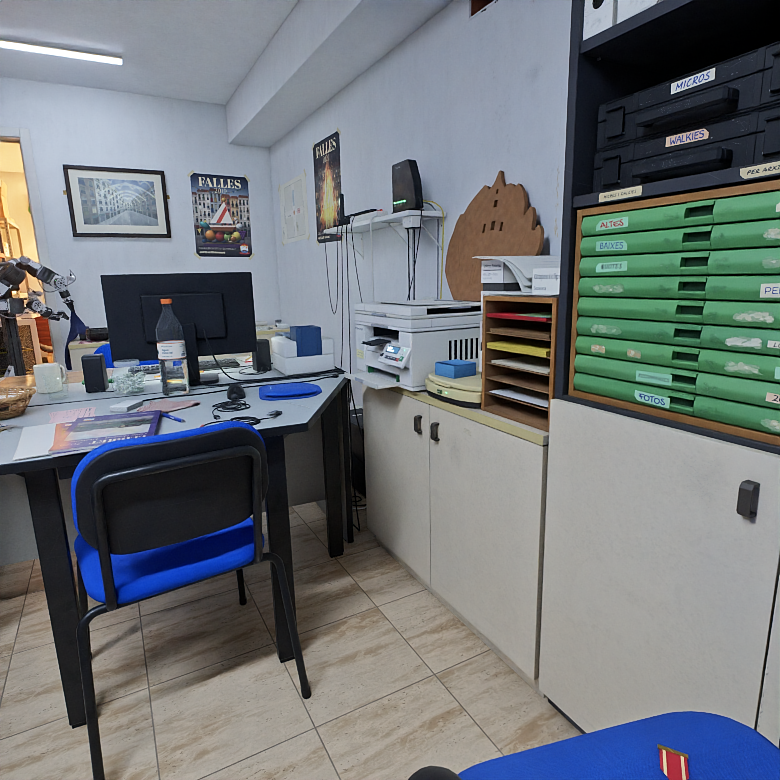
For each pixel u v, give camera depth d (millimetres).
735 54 1057
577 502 1154
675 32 951
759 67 810
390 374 1910
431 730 1307
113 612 1805
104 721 1358
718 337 871
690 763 678
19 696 1448
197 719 1357
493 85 1806
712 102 844
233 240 4036
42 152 3384
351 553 2151
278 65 2759
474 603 1563
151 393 1787
